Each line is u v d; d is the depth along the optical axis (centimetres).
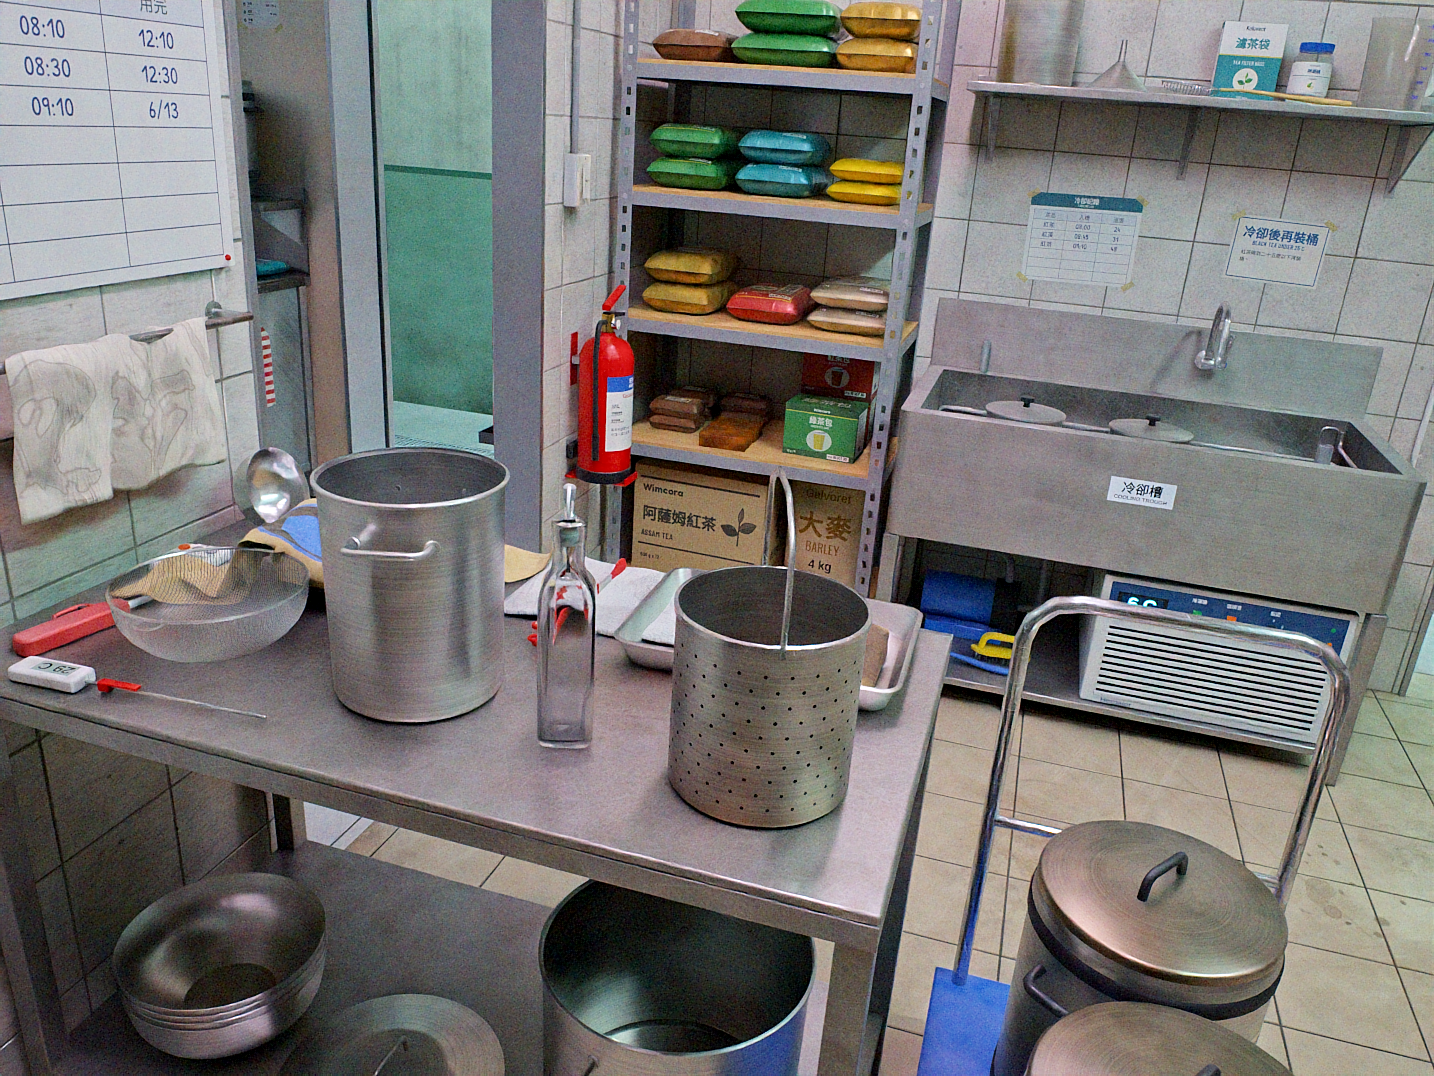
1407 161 273.6
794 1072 134.9
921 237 314.5
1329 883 231.4
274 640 130.4
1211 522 255.6
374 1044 152.1
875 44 267.6
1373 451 268.4
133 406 137.9
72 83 130.5
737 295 299.8
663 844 101.8
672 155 293.7
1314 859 239.1
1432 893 230.2
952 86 299.4
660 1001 160.3
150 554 157.0
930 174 308.1
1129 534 262.2
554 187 261.7
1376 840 247.3
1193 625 145.5
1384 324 287.2
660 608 147.2
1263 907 130.9
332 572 113.9
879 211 273.0
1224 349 276.1
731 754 102.2
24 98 124.8
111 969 162.7
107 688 119.1
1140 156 291.4
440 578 112.6
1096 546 265.6
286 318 372.6
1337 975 204.9
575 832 102.6
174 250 150.6
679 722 106.3
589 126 274.8
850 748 108.0
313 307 383.6
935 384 303.2
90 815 153.9
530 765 112.6
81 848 153.2
